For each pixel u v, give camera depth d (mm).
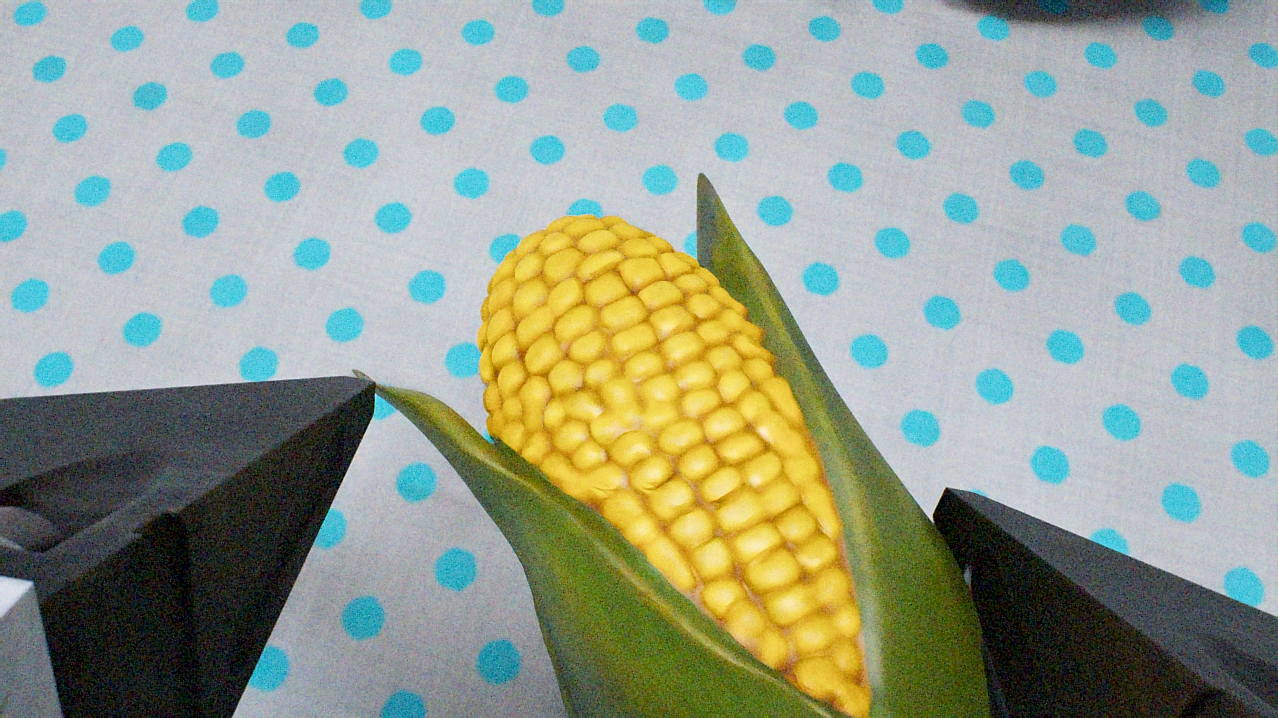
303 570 214
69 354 233
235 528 68
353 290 242
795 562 91
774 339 108
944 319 242
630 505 95
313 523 91
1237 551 221
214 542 64
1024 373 237
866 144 262
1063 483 226
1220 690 62
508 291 111
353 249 246
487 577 215
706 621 90
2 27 271
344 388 100
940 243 251
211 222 248
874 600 90
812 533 93
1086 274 248
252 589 77
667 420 97
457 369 234
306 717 203
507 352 107
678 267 110
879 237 251
